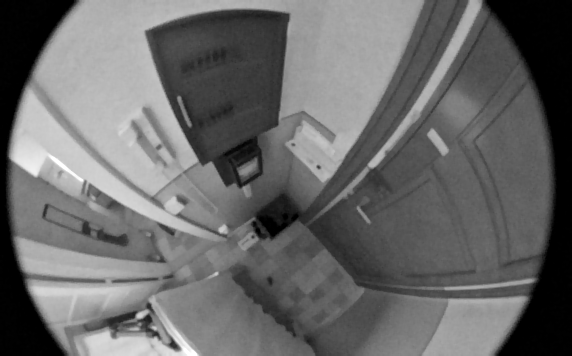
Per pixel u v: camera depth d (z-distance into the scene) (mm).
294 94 522
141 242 1002
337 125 547
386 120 329
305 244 1526
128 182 252
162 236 1336
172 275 1116
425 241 353
